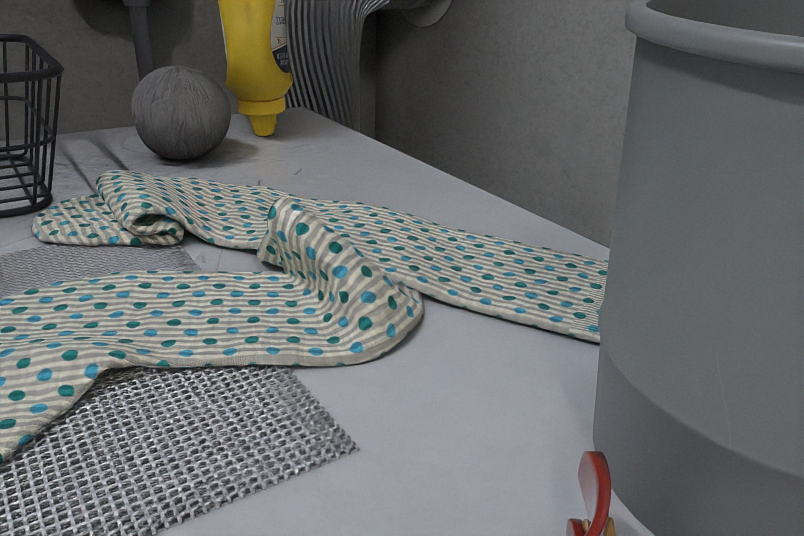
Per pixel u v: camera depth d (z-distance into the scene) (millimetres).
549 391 283
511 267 376
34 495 222
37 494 222
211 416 263
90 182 494
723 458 185
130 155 553
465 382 287
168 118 498
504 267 375
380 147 592
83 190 479
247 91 573
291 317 321
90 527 211
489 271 370
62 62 749
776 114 148
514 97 747
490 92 777
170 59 810
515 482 236
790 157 148
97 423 254
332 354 295
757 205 157
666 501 207
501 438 256
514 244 403
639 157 192
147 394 271
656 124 181
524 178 762
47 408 254
